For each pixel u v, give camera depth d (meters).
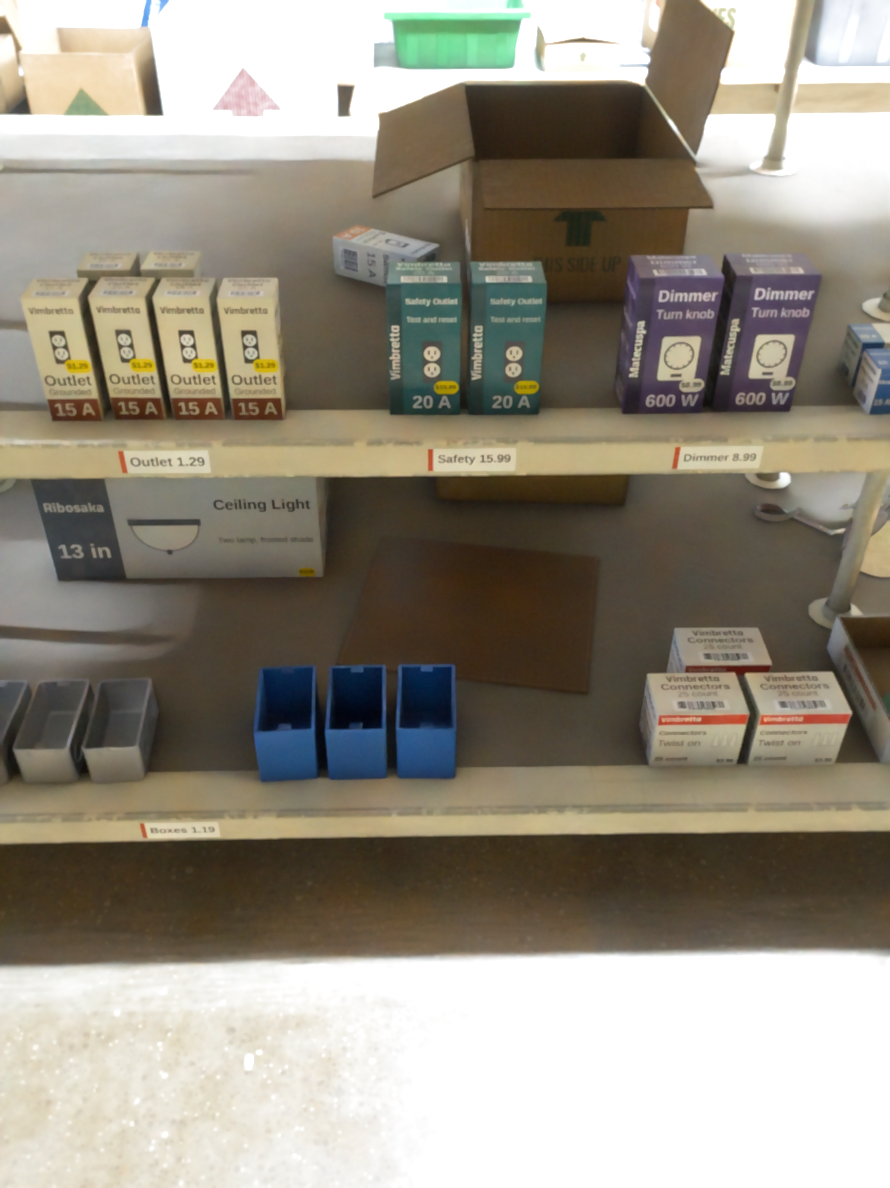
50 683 1.121
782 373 0.929
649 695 1.083
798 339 0.910
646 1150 0.942
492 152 1.331
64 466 0.912
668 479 1.525
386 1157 0.936
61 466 0.912
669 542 1.403
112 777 1.067
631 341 0.906
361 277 1.182
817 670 1.208
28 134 1.618
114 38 2.772
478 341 0.903
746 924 1.122
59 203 1.379
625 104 1.300
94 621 1.271
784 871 1.175
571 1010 1.044
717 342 0.931
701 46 1.078
